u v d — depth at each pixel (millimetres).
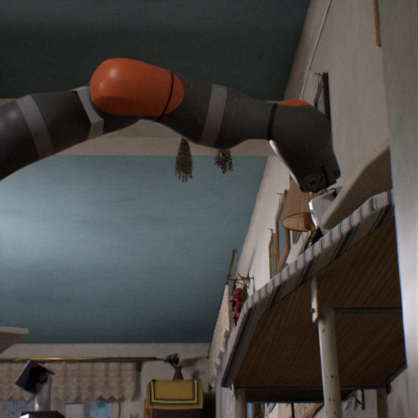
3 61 4152
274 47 4084
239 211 5771
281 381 2221
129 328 8137
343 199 1569
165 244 6273
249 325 1781
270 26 3936
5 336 2033
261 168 5210
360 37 3071
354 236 1360
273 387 2192
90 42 4024
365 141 2997
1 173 2245
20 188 5403
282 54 4137
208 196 5553
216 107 2275
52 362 8445
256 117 2271
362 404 2999
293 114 2270
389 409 2694
